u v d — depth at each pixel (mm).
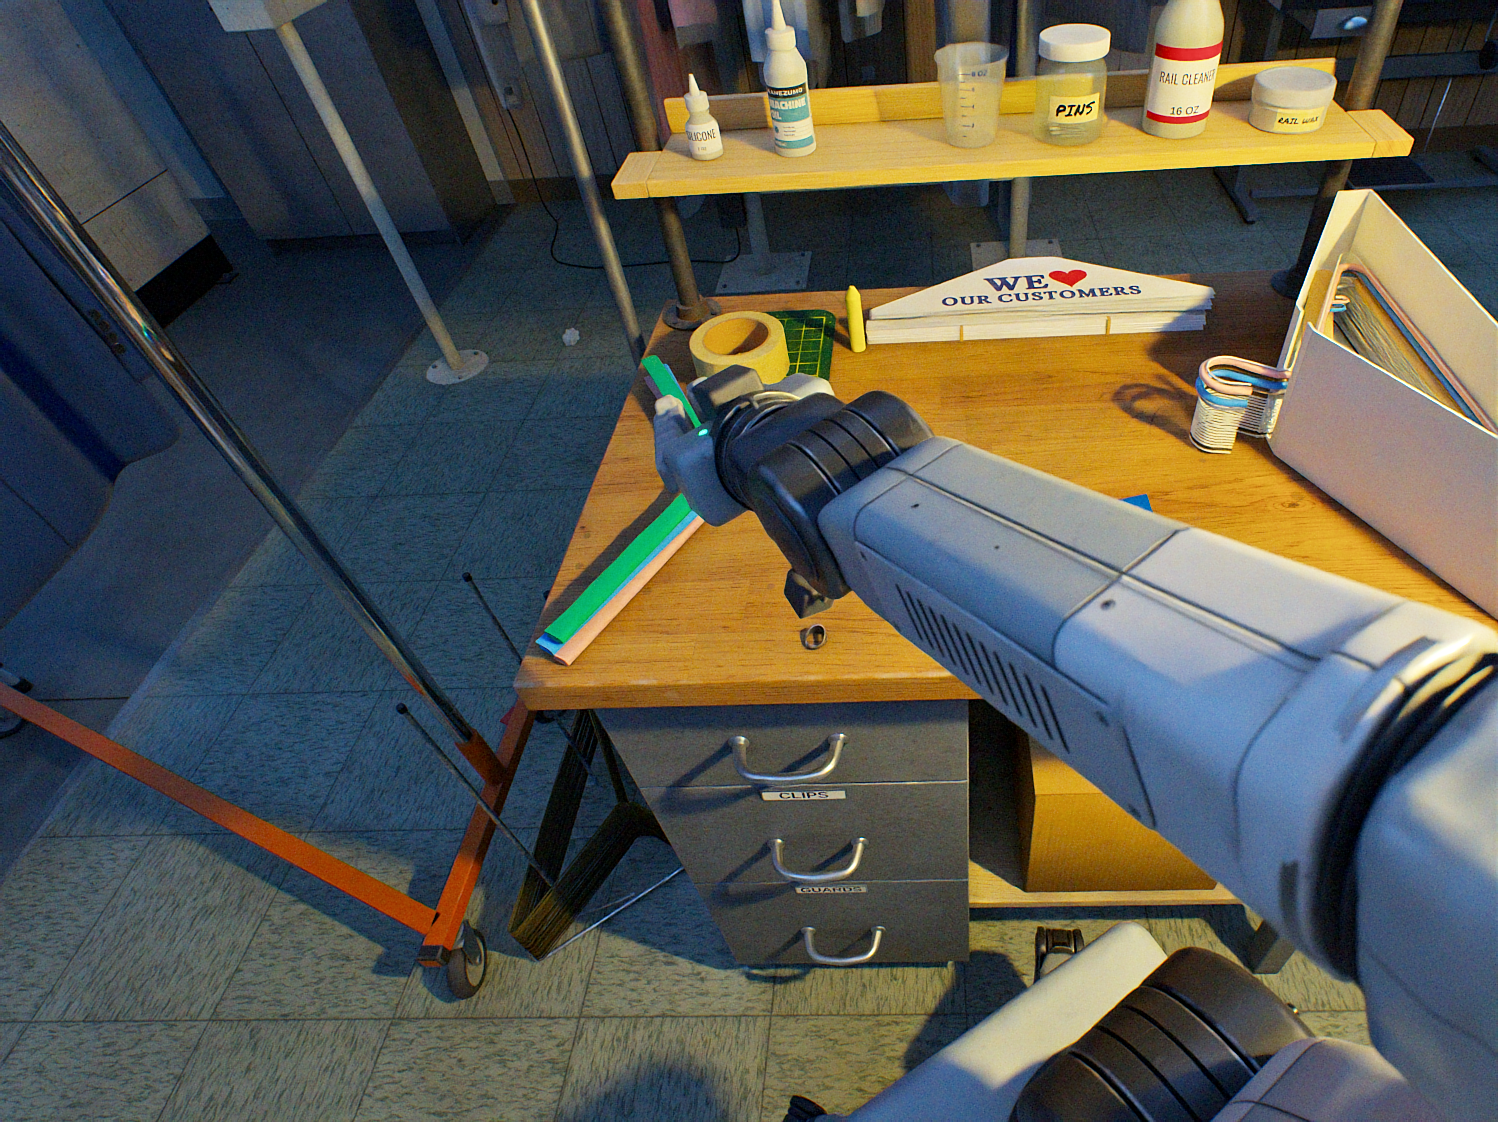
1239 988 372
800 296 1143
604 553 814
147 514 2257
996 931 1375
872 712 796
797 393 474
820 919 1162
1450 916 130
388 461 2359
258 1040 1324
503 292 3023
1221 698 175
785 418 418
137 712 1792
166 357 847
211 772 1676
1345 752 153
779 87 868
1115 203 3242
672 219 1019
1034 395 953
